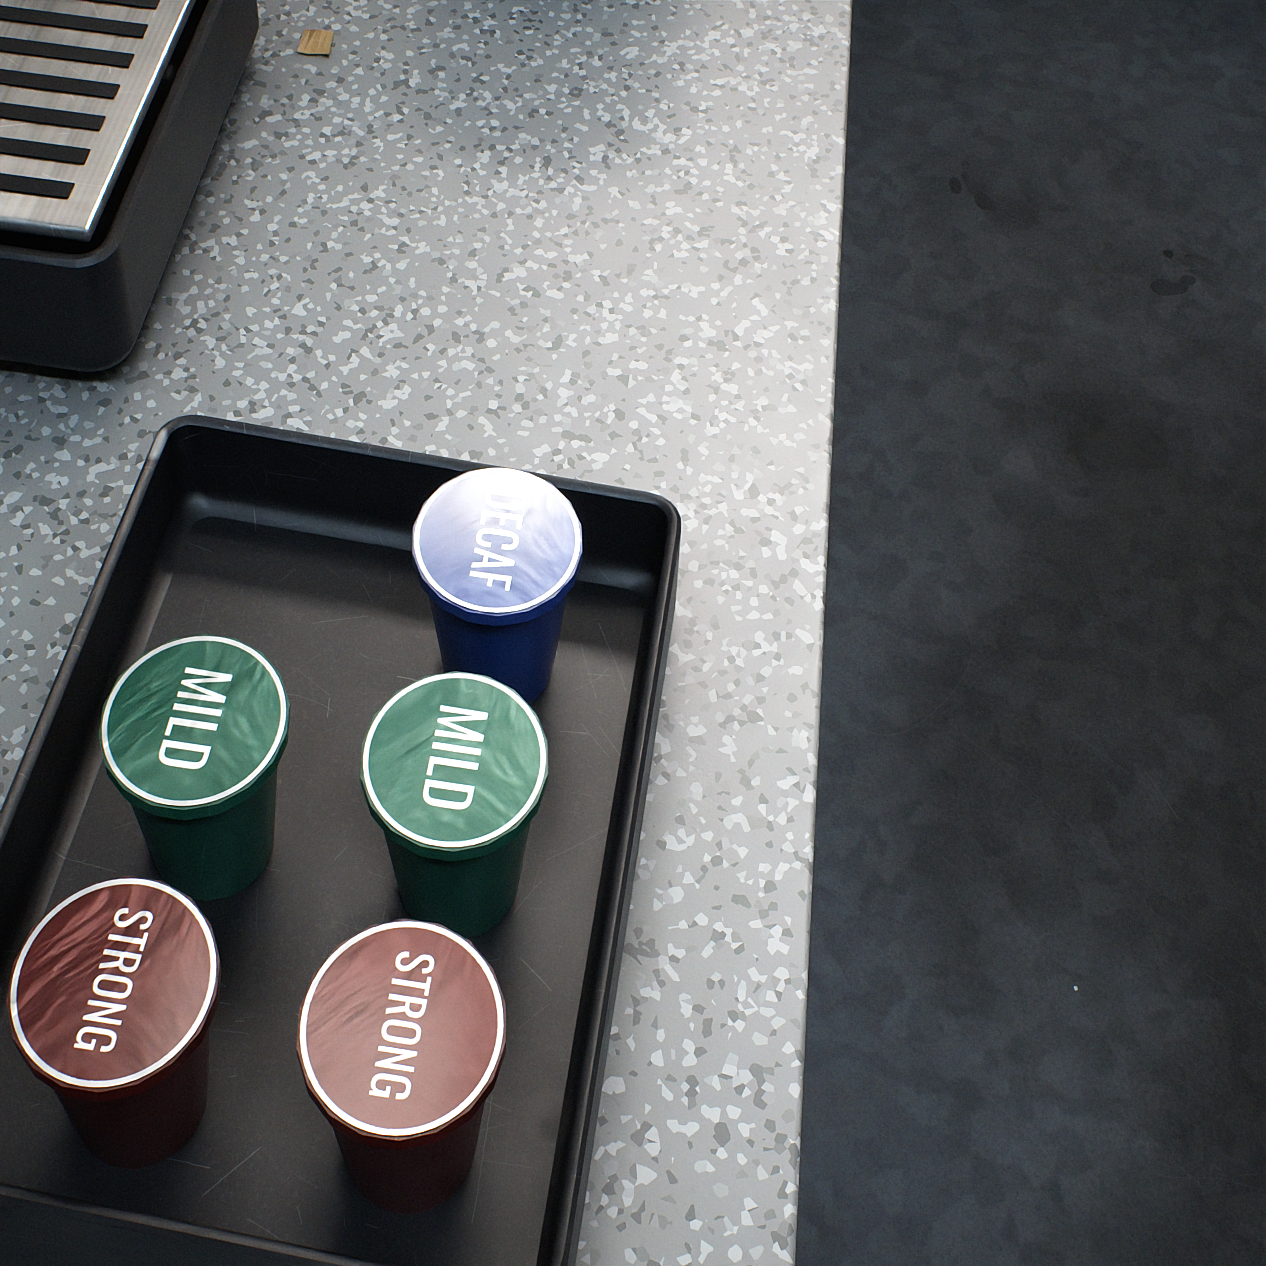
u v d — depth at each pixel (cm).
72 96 46.0
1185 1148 138.9
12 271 43.1
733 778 39.1
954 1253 133.1
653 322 47.9
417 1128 29.9
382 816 33.6
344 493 41.8
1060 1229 134.5
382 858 36.9
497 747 34.7
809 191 51.5
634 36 55.8
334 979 31.5
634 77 54.5
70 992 31.1
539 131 52.7
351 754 38.5
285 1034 34.5
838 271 49.5
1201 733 163.3
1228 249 205.4
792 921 37.0
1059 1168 137.4
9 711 39.3
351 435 44.8
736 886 37.4
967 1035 143.9
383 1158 30.8
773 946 36.6
